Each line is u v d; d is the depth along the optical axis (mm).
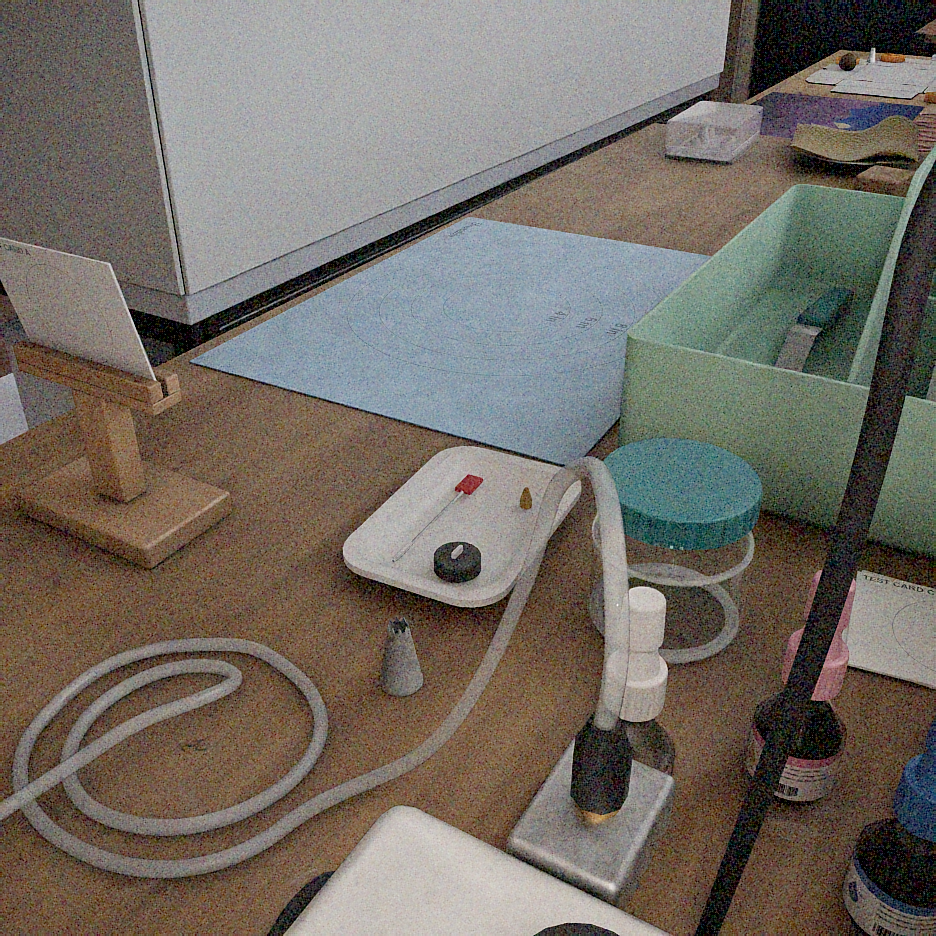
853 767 362
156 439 584
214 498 501
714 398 493
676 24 1657
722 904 224
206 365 672
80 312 443
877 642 418
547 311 754
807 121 1573
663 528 375
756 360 668
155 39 755
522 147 1308
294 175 936
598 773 237
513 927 222
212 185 848
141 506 495
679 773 361
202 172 834
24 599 452
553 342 702
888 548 483
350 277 823
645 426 522
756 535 494
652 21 1567
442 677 406
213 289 892
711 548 379
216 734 379
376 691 399
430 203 1163
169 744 374
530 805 253
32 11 797
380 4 976
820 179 1104
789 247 789
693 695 396
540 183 1091
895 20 3794
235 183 871
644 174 1125
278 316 749
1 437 1761
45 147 867
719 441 502
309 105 927
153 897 316
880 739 374
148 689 400
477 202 1290
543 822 247
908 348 134
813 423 471
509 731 379
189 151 816
